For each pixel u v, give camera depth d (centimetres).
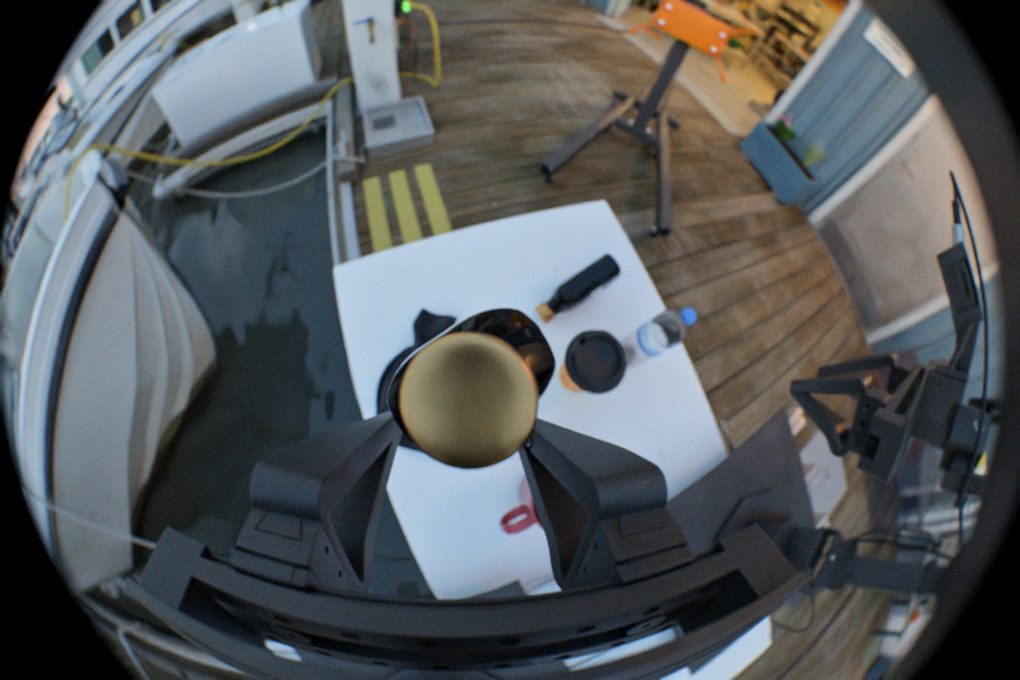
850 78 97.7
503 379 7.0
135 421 51.9
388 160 133.2
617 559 5.6
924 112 53.3
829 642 68.8
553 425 11.6
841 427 13.9
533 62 186.8
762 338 132.8
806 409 17.3
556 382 48.3
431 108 151.0
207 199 161.7
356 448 8.0
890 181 104.9
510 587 32.8
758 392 122.1
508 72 176.4
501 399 7.0
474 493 40.8
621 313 54.2
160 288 52.1
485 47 187.9
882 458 8.8
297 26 101.2
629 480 7.1
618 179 150.6
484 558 37.6
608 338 39.2
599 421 47.2
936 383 7.9
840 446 13.2
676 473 45.9
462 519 39.2
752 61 360.4
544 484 10.8
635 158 160.2
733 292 138.7
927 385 8.7
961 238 5.6
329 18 201.4
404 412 6.7
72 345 19.3
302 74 132.4
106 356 32.6
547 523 9.7
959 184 48.3
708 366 122.1
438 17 207.6
